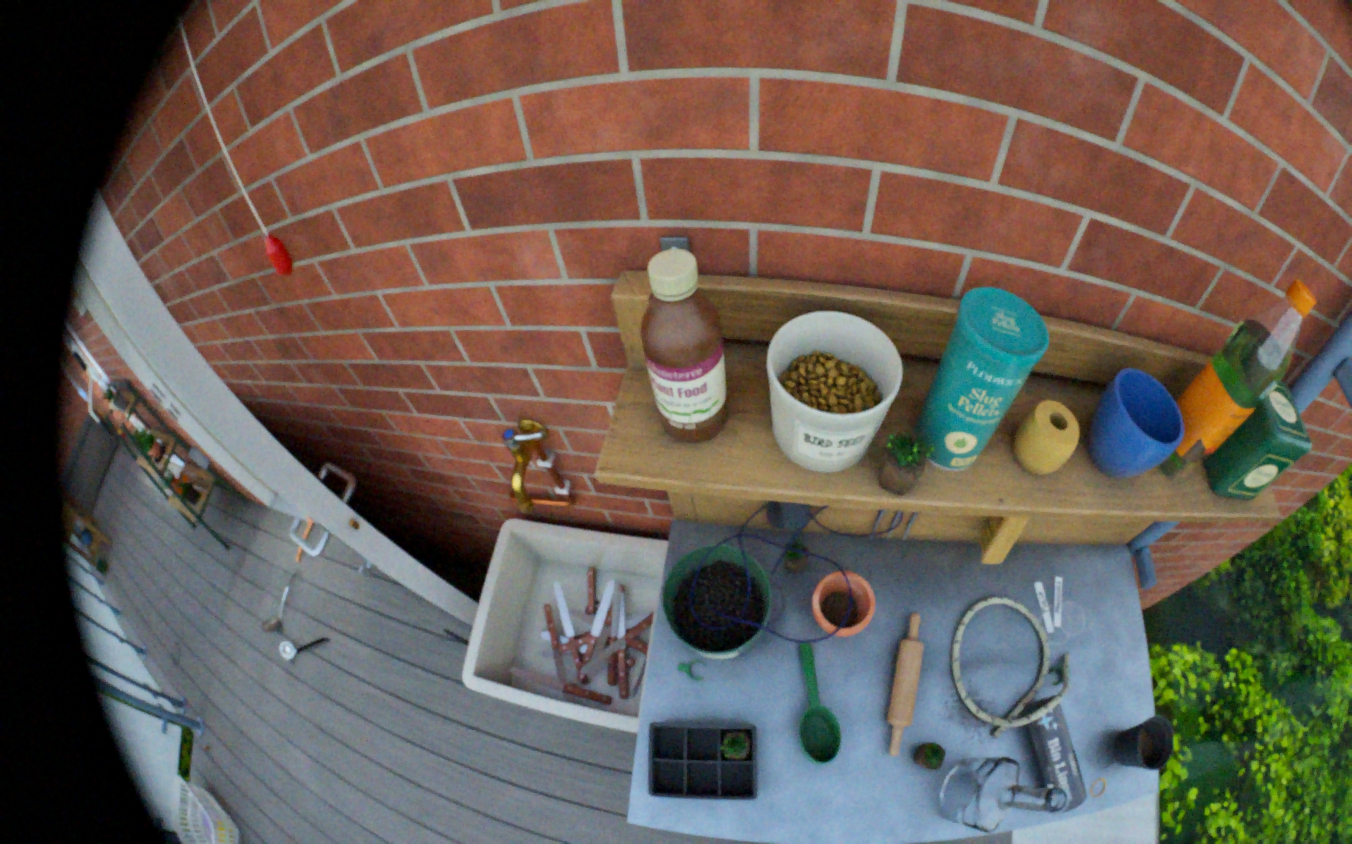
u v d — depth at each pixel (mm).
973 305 379
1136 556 866
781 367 481
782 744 685
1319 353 394
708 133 374
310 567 1555
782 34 298
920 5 265
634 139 378
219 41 158
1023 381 382
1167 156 309
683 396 431
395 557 821
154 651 1002
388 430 835
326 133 319
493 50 294
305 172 351
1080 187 363
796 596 822
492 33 281
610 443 494
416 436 842
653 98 346
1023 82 299
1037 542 874
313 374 688
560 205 435
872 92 332
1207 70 227
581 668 964
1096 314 480
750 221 447
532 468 894
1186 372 487
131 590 1113
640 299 474
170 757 639
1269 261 349
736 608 753
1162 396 449
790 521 842
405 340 606
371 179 381
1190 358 471
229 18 144
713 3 279
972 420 419
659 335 383
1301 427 369
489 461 891
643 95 344
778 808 627
